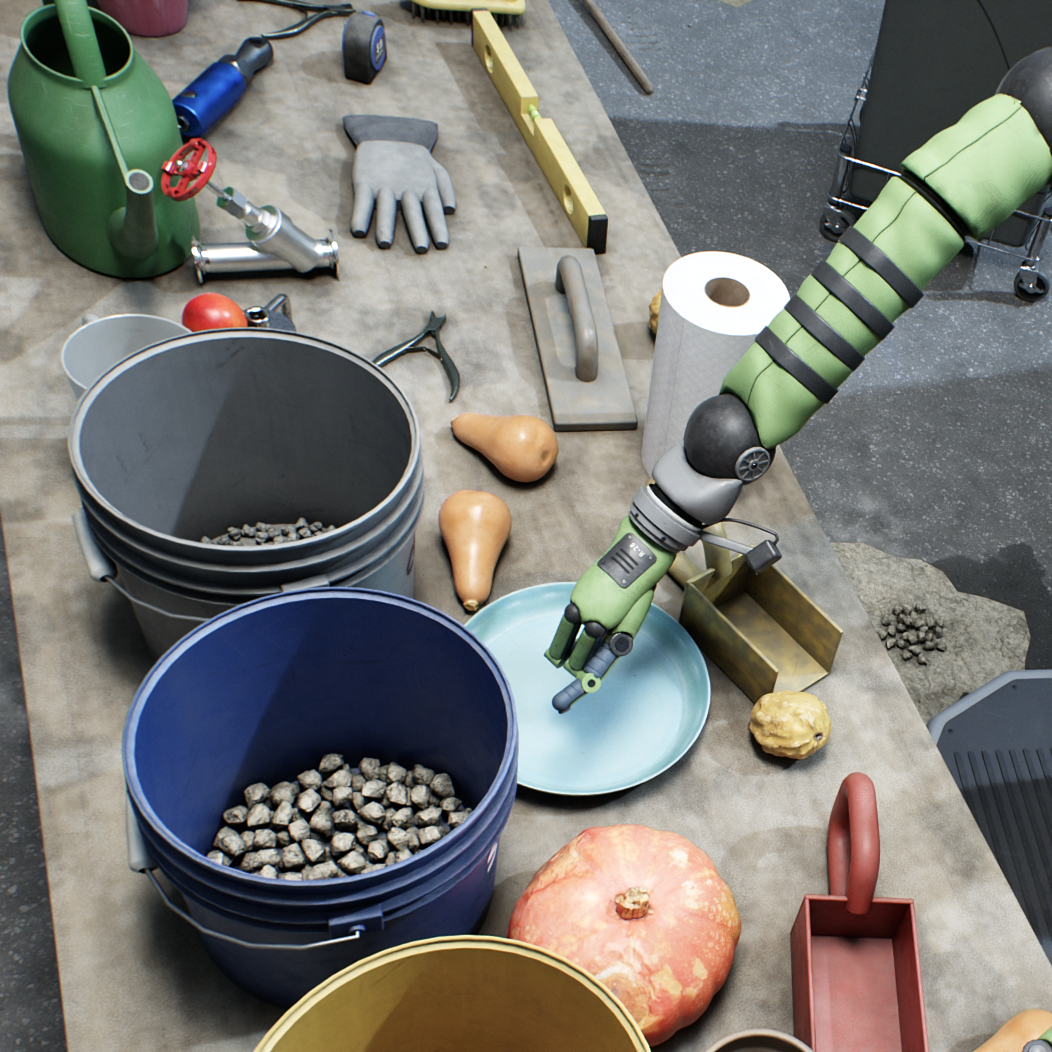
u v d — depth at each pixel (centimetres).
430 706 111.8
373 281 157.7
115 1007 104.0
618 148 183.8
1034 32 271.9
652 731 128.2
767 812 126.4
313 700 111.0
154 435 118.0
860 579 254.8
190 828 106.6
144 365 113.1
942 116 289.2
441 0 188.7
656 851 110.5
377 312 154.8
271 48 175.7
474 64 187.8
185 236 151.0
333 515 133.0
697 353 133.0
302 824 112.1
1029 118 108.6
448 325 156.1
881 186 304.5
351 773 116.4
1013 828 196.7
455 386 149.4
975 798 198.4
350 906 92.7
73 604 123.8
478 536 132.1
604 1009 88.9
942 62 280.5
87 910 107.8
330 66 180.2
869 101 291.1
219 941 100.1
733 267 137.0
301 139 170.0
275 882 87.9
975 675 246.8
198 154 142.1
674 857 110.6
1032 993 121.2
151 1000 104.8
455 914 103.9
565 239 169.9
